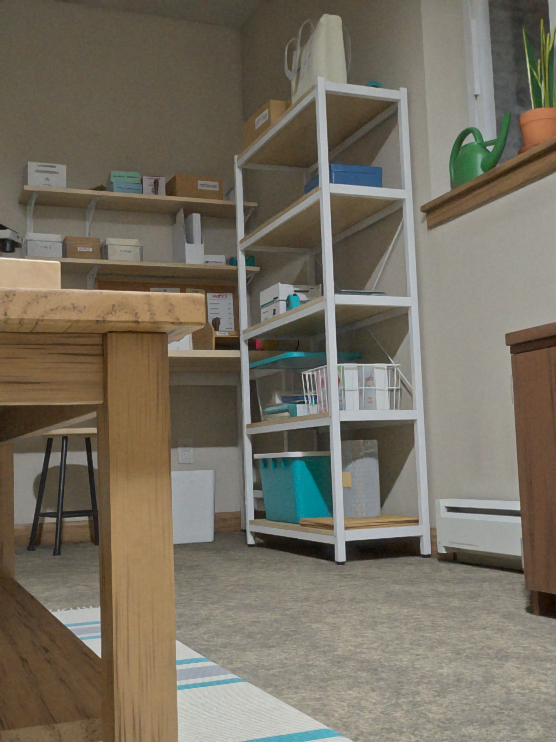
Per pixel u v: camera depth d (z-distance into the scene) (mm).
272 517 3380
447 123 2971
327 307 2845
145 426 659
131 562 646
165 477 661
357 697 1227
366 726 1093
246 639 1659
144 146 4324
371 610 1925
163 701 644
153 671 643
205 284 4350
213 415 4313
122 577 642
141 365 663
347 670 1386
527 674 1319
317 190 2919
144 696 639
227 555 3192
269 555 3138
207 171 4429
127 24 4355
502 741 1016
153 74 4378
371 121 3233
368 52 3315
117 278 4195
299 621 1825
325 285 2858
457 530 2639
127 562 645
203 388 4309
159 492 658
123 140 4289
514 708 1146
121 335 660
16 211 4072
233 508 4302
